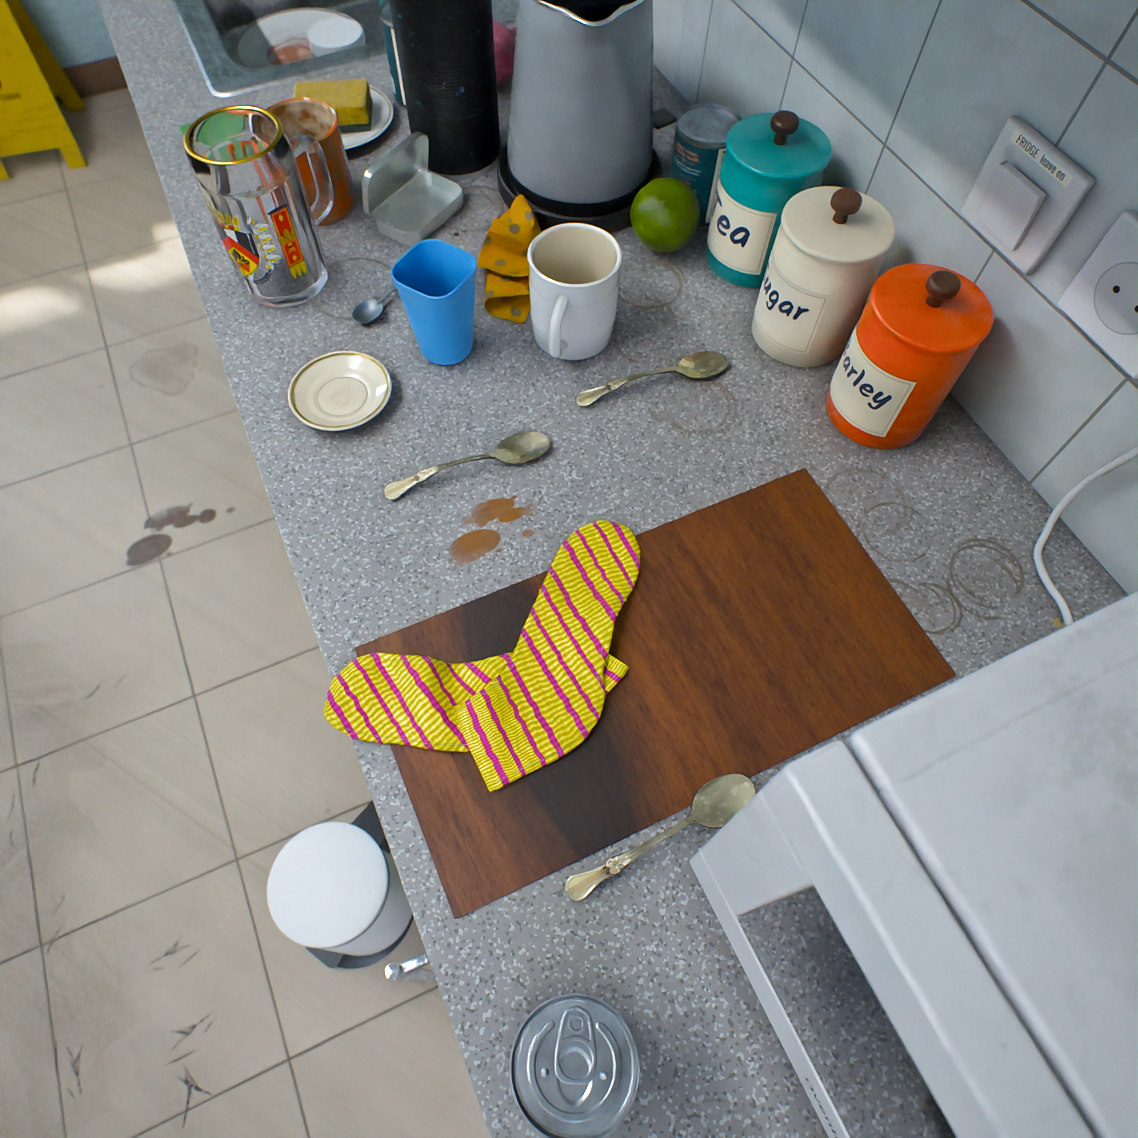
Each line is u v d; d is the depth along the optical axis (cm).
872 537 67.8
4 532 173.4
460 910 53.7
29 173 231.4
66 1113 123.4
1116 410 60.0
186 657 159.5
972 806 30.8
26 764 149.2
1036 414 67.0
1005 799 30.9
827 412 74.0
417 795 57.4
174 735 152.0
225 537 172.8
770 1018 48.9
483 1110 48.4
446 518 68.6
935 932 28.9
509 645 62.9
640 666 62.1
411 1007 130.3
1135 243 53.2
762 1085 49.0
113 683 156.9
